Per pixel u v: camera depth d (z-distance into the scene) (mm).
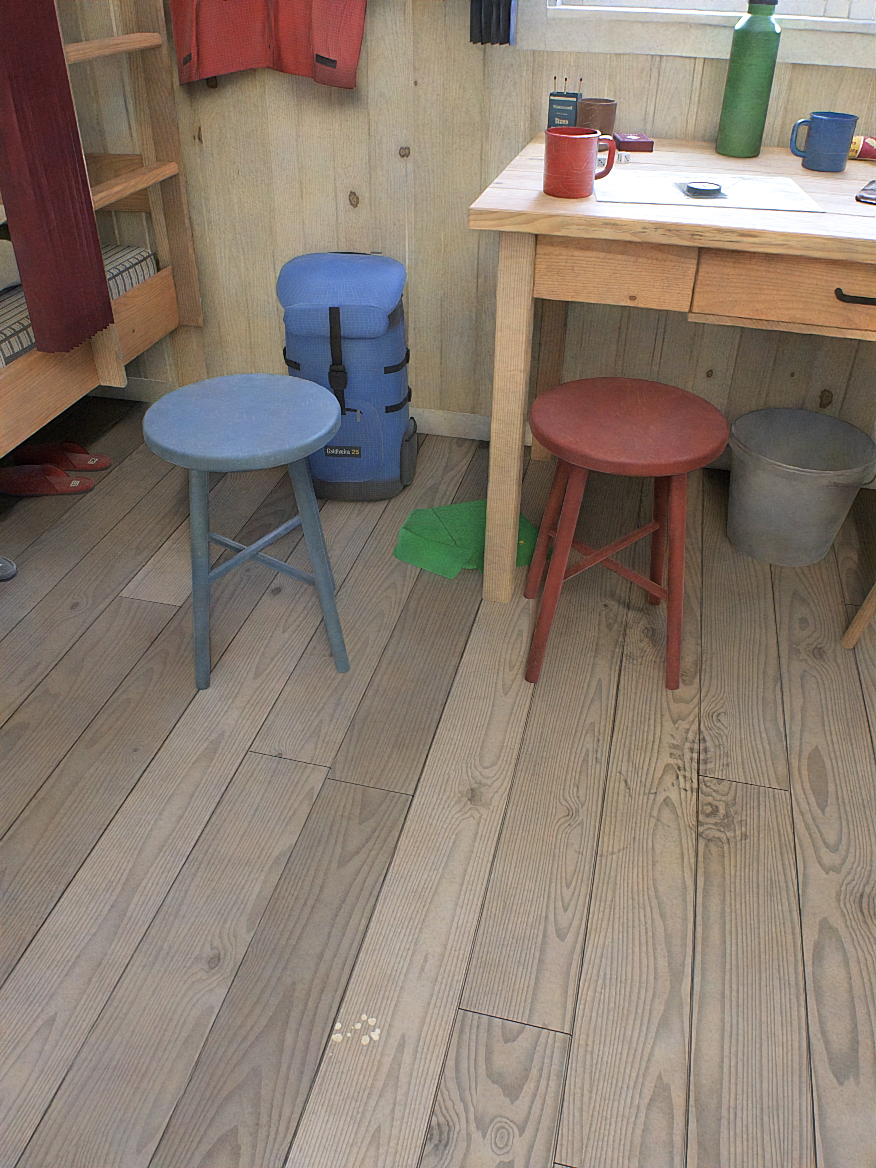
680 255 1311
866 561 1870
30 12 1422
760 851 1271
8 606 1732
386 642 1649
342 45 1764
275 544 1911
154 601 1747
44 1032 1049
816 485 1703
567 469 1542
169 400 1435
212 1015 1072
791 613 1724
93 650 1626
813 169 1553
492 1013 1077
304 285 1766
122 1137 954
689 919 1182
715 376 2068
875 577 1823
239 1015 1072
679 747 1438
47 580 1802
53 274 1598
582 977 1116
